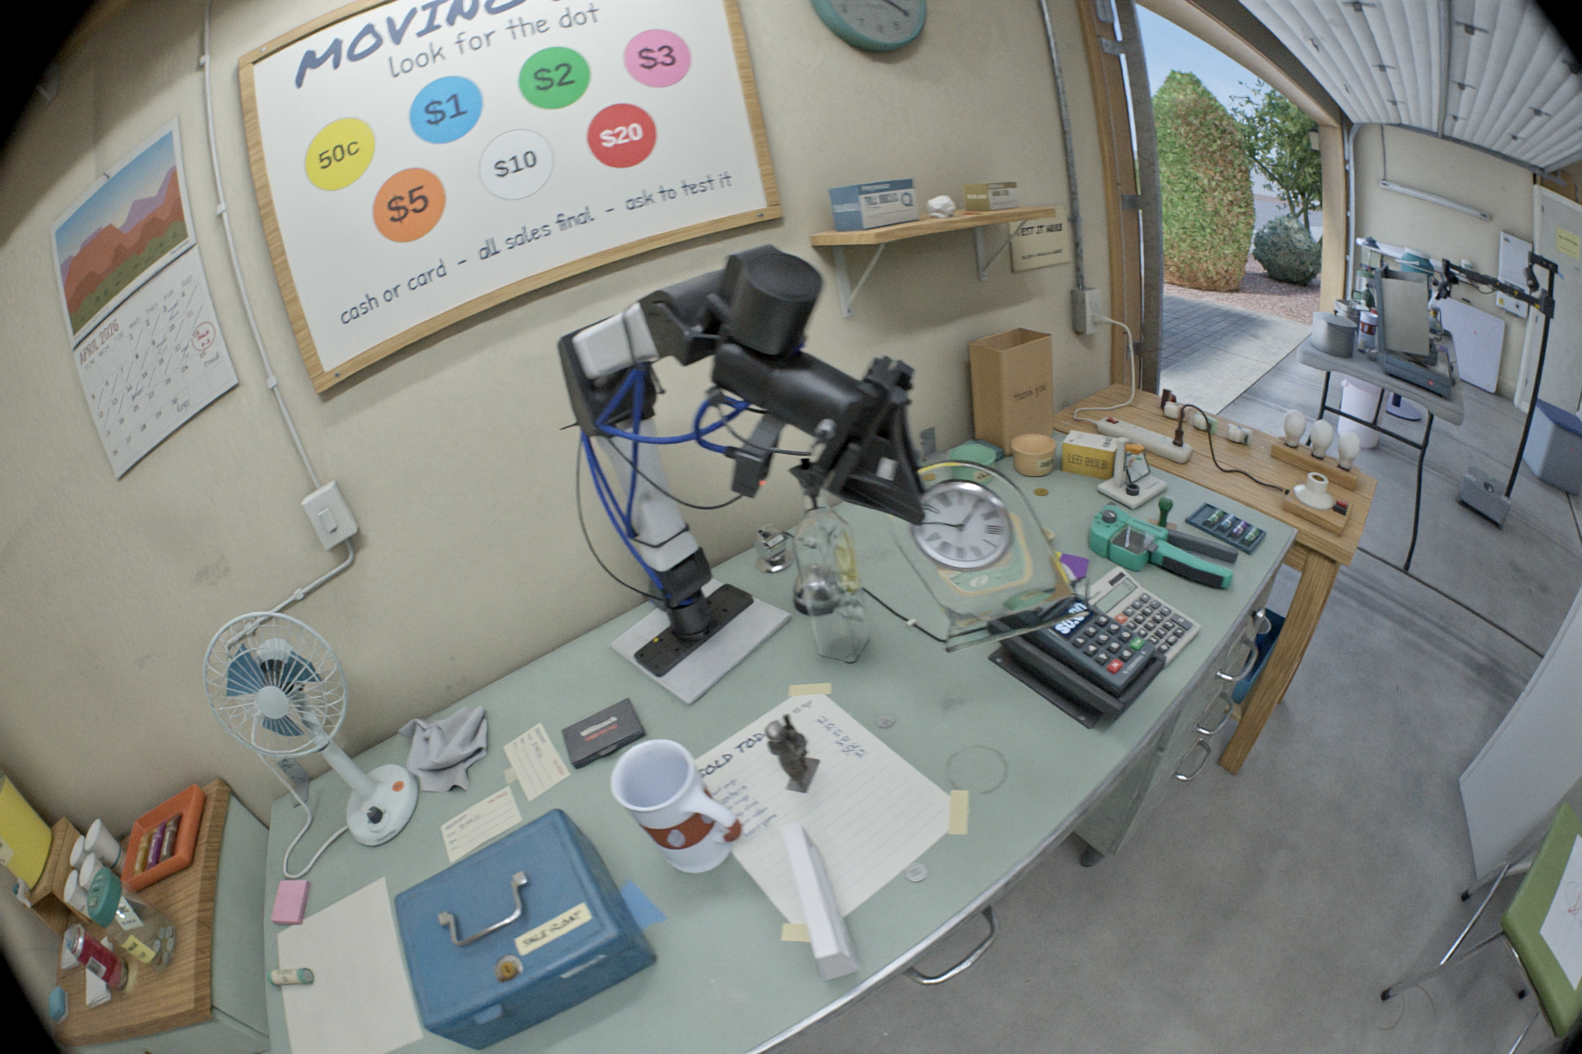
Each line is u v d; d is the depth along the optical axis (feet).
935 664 2.474
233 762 2.012
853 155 2.817
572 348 1.949
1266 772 3.769
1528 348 6.212
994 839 1.752
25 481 0.765
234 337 1.505
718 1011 1.393
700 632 2.786
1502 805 1.897
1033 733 2.073
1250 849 3.291
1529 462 5.402
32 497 0.823
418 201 1.781
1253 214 14.954
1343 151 9.107
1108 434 3.963
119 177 0.695
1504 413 7.228
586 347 1.917
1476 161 5.290
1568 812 0.961
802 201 2.798
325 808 2.159
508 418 2.464
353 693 2.422
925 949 1.504
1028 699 2.212
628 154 2.202
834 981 1.443
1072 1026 2.695
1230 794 3.747
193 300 1.283
